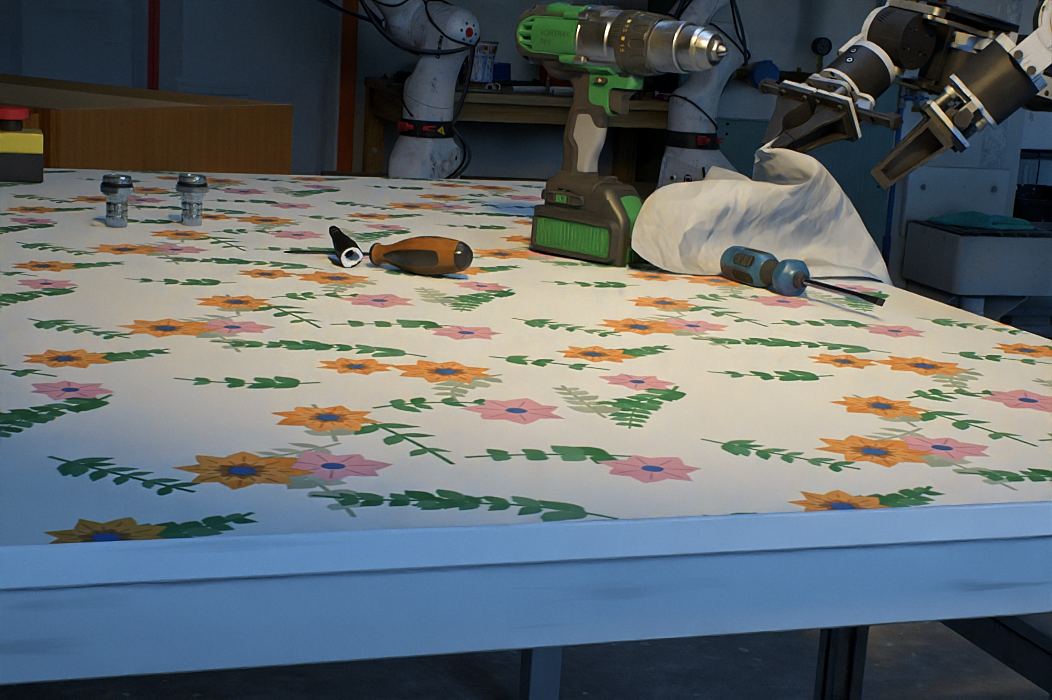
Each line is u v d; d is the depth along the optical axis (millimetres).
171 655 691
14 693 2336
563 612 745
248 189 1877
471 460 812
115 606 678
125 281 1245
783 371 1068
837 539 771
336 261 1402
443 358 1043
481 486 769
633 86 1458
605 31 1446
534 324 1175
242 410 882
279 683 2426
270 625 702
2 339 1019
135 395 900
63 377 931
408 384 966
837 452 872
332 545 692
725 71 3673
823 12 4632
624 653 2622
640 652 2630
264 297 1215
